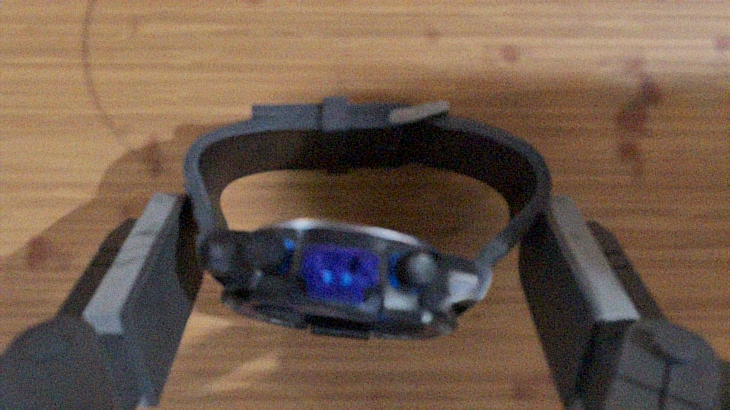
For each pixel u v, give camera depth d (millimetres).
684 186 136
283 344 137
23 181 133
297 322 124
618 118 134
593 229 108
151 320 93
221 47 132
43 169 133
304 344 137
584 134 134
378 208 135
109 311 84
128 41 131
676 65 134
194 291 116
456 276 96
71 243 134
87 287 94
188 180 107
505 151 113
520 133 134
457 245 136
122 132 133
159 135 133
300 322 124
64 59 131
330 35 132
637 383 72
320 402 138
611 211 136
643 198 136
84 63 131
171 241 102
